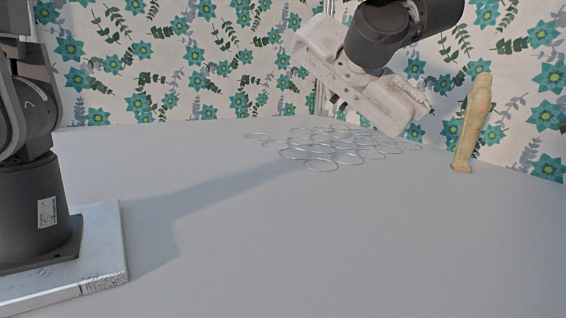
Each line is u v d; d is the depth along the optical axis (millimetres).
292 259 285
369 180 500
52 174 239
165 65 814
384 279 264
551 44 525
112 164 502
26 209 223
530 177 563
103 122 776
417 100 329
